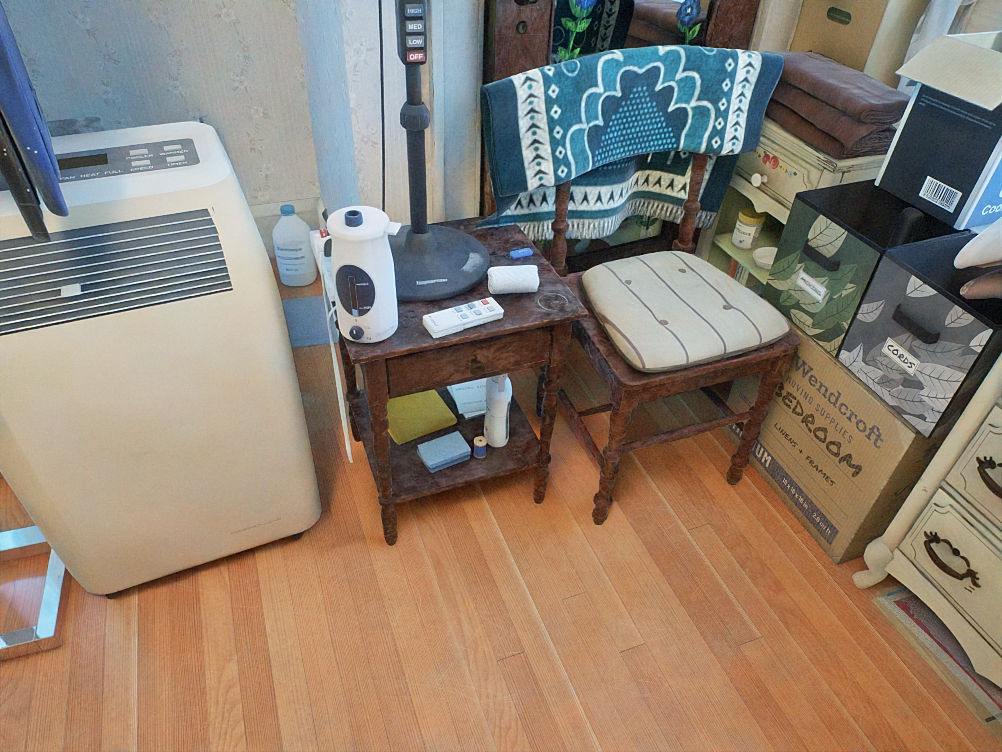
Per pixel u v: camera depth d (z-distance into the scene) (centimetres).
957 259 103.3
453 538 153.8
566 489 165.8
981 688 129.5
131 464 113.8
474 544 152.8
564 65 129.5
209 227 105.0
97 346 101.3
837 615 143.3
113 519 119.8
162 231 102.6
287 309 212.8
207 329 106.9
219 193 106.6
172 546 131.0
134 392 106.7
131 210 101.8
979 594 121.2
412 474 147.6
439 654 133.4
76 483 111.5
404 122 115.9
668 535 156.8
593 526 157.9
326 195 217.9
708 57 138.8
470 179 164.7
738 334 134.2
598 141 140.0
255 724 122.3
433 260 130.3
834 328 139.5
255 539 140.9
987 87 116.0
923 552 130.6
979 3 144.2
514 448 154.6
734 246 190.2
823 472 150.2
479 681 129.8
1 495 157.5
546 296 129.2
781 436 161.1
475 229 147.1
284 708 124.6
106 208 100.9
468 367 126.4
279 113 211.7
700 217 167.1
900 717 128.0
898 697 130.8
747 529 159.0
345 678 129.2
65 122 113.7
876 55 151.8
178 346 106.0
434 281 127.1
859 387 136.2
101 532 120.5
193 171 106.8
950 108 127.1
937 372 119.7
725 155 157.2
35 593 139.6
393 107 149.5
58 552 121.9
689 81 140.8
